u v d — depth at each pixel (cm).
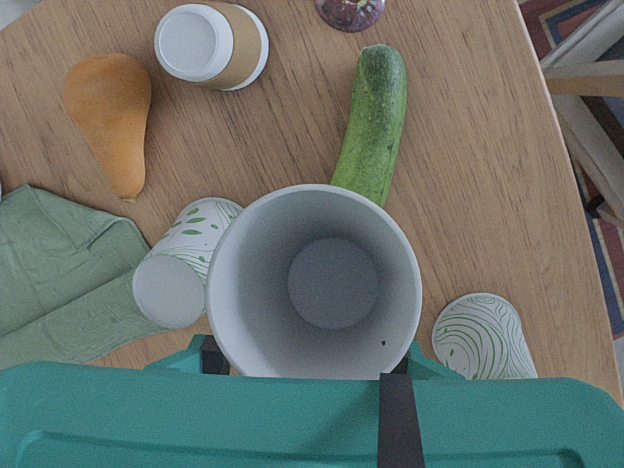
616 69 52.9
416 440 10.5
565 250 38.3
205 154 39.9
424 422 12.7
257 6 36.2
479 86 35.8
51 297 45.6
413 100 36.7
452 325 38.4
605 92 57.8
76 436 11.6
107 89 33.0
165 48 27.4
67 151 41.4
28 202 43.1
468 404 13.5
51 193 41.7
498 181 37.5
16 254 44.8
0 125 41.5
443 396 14.0
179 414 12.8
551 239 38.2
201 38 27.1
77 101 33.2
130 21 37.6
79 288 44.9
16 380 13.5
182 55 27.5
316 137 38.4
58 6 37.9
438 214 38.9
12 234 44.3
